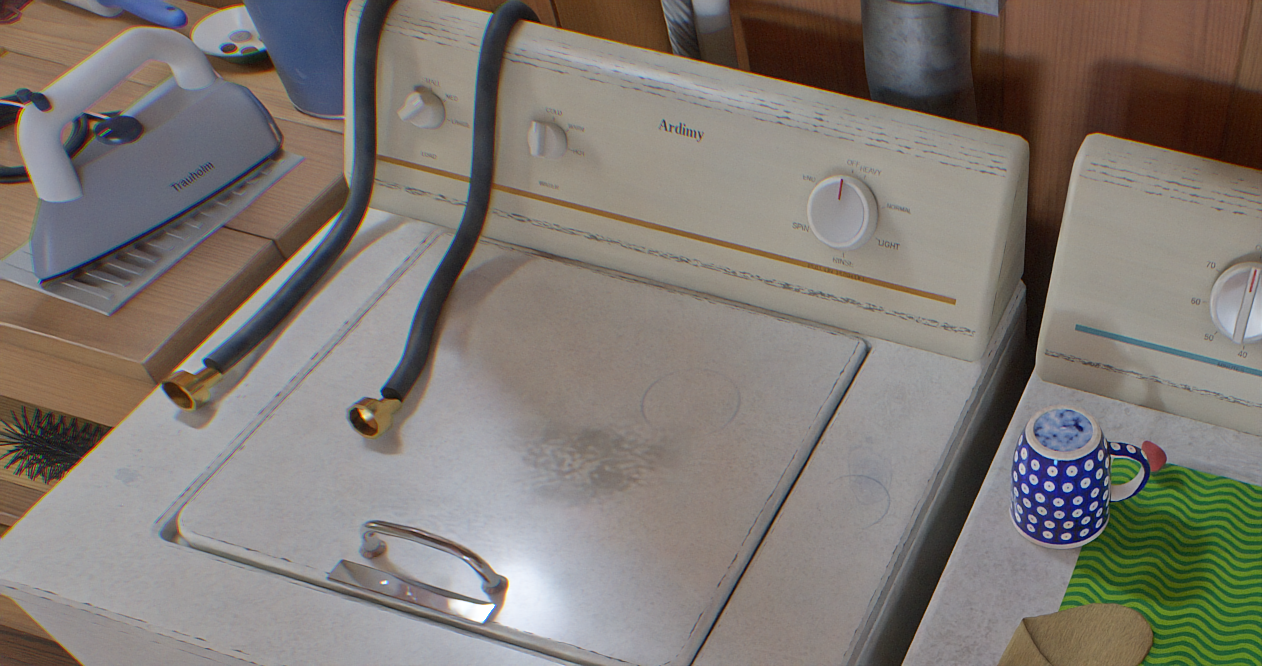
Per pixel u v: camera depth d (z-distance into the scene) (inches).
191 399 40.89
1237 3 43.99
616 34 52.77
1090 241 42.17
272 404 42.10
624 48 44.57
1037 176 52.17
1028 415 43.79
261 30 50.76
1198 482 42.33
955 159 42.52
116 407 50.14
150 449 40.59
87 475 39.83
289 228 49.43
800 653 37.51
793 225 44.39
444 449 41.12
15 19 55.57
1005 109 50.10
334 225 45.96
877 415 43.36
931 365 44.95
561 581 38.33
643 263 46.26
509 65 44.69
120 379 48.26
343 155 52.08
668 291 46.16
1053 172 51.78
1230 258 41.37
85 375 48.82
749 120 43.53
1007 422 51.59
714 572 38.87
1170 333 42.74
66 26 56.23
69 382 49.65
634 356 44.11
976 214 42.94
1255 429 43.69
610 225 45.80
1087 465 37.87
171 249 47.87
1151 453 41.67
